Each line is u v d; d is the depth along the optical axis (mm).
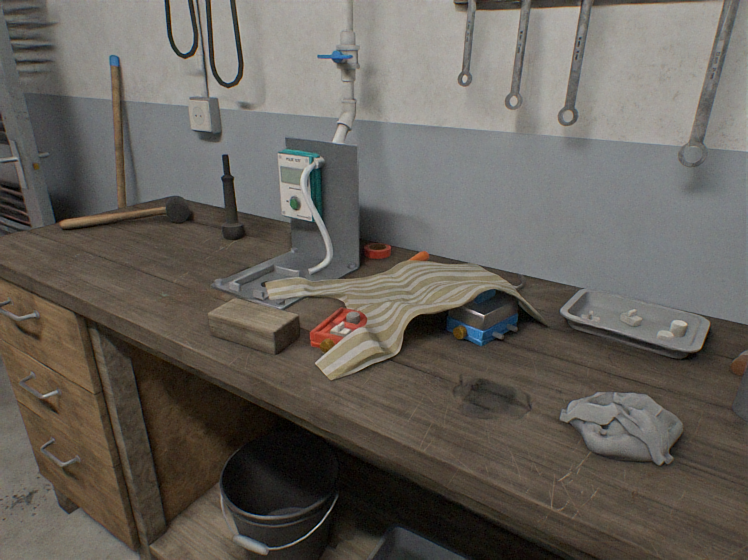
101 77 1779
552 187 1057
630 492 576
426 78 1129
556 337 893
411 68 1141
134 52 1640
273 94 1382
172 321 940
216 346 860
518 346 867
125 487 1287
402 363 816
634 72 912
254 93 1418
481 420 688
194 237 1373
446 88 1112
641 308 952
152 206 1652
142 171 1827
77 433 1301
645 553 510
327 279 1104
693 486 584
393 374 787
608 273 1051
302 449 1404
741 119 851
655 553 505
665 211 957
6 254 1250
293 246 1262
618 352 849
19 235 1381
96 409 1182
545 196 1071
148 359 1249
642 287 1024
